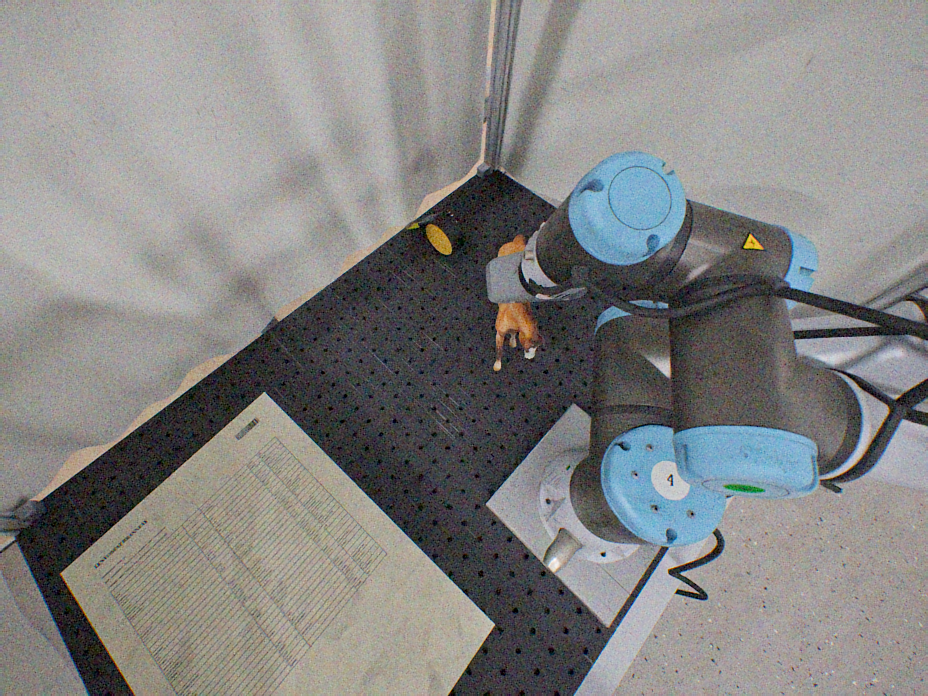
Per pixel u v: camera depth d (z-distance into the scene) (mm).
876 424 204
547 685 426
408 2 468
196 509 505
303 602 460
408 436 558
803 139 430
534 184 740
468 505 506
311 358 599
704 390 216
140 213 396
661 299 644
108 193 365
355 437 545
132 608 458
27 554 483
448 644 442
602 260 243
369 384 580
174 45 328
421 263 678
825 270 495
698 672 1102
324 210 577
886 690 1084
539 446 522
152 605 459
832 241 465
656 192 226
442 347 606
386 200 656
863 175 406
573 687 425
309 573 473
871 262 460
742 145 477
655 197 226
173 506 507
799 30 378
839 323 308
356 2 413
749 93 436
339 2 408
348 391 575
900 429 206
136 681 429
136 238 403
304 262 595
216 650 440
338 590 465
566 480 433
